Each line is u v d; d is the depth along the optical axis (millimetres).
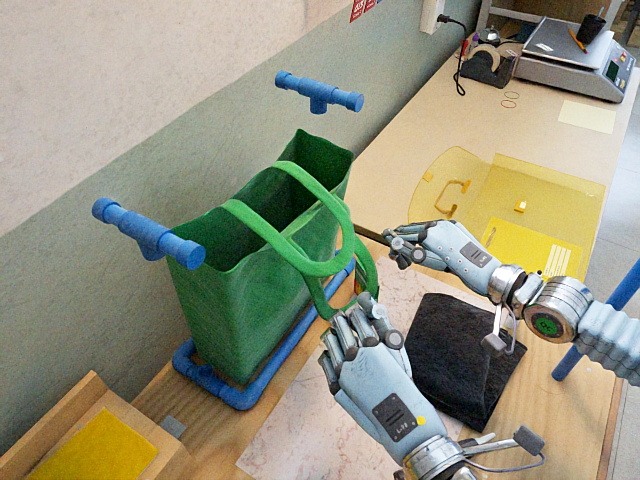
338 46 970
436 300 866
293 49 832
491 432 726
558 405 755
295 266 600
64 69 484
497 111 1375
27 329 569
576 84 1406
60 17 460
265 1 716
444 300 862
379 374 479
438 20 1316
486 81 1479
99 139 554
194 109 673
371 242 1011
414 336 814
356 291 904
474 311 846
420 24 1330
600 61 1371
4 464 558
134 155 610
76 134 525
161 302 782
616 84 1375
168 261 603
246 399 739
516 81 1500
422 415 463
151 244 487
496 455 702
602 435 721
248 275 637
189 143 692
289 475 684
